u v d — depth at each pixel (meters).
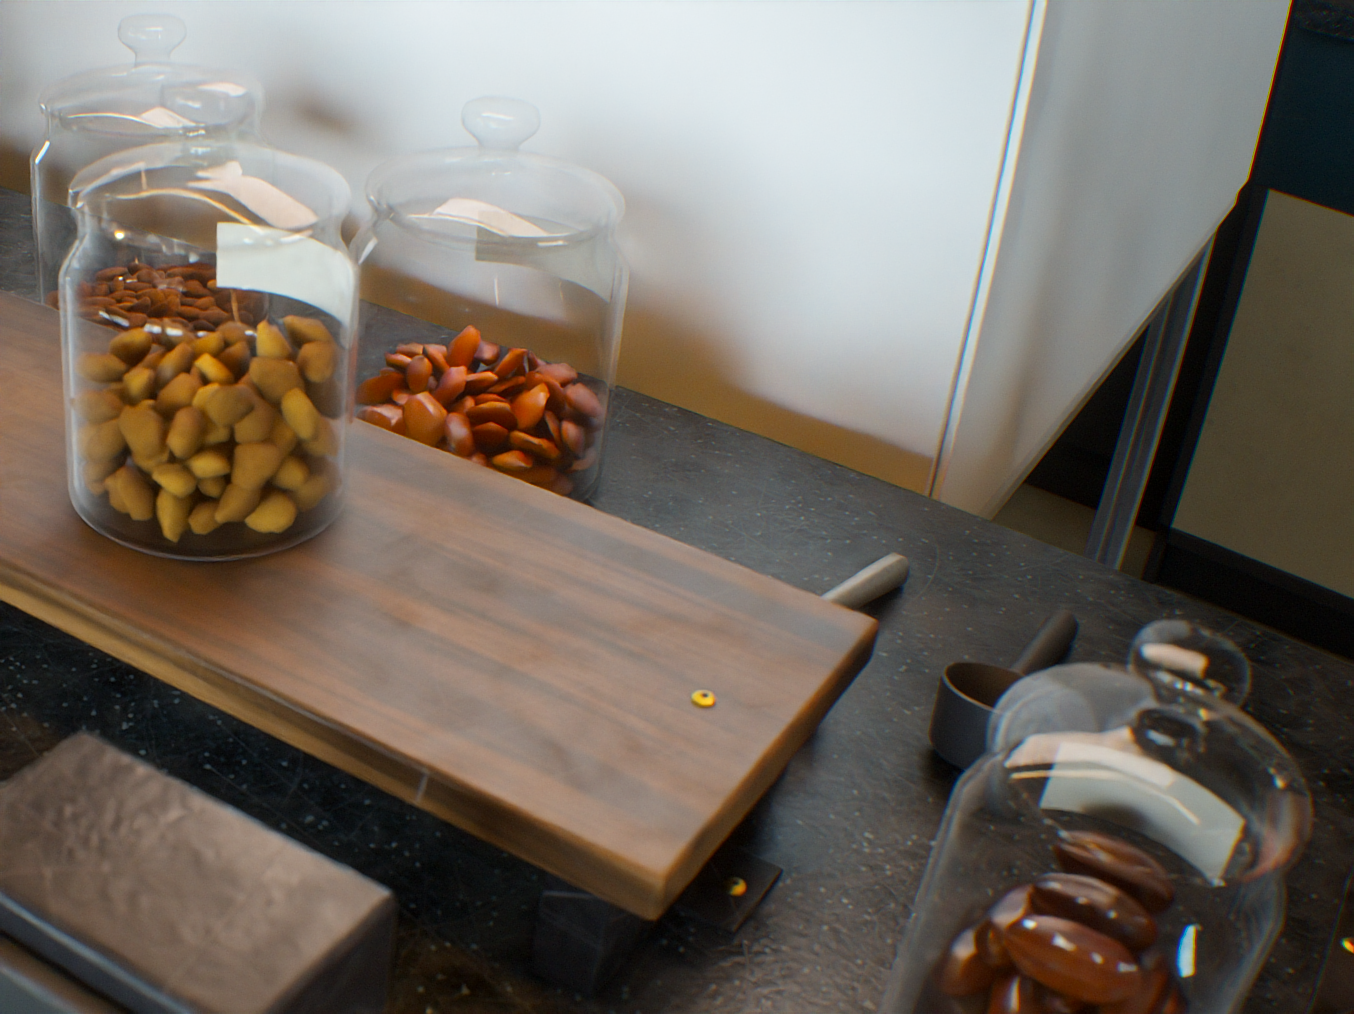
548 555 0.623
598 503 0.790
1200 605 0.724
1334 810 0.607
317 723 0.548
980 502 0.936
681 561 0.620
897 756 0.639
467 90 0.928
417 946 0.561
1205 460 2.196
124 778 0.435
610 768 0.525
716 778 0.520
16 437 0.694
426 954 0.558
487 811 0.517
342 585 0.607
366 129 0.986
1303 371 2.048
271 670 0.566
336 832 0.607
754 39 0.803
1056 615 0.693
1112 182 0.941
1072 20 0.749
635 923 0.544
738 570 0.615
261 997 0.375
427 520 0.642
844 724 0.656
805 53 0.789
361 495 0.657
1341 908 0.557
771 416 0.893
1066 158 0.827
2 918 0.405
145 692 0.673
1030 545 0.764
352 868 0.592
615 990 0.544
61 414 0.710
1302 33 1.858
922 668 0.685
